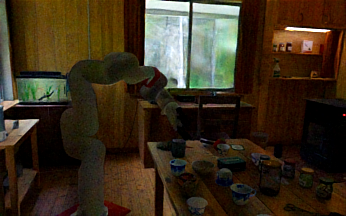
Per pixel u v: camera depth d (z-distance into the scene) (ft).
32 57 11.127
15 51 10.949
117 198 8.811
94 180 3.564
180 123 4.208
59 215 3.736
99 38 11.548
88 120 3.380
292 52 13.057
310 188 4.455
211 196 4.094
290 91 14.092
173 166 4.670
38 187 9.170
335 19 12.724
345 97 13.251
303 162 12.280
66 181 9.821
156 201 6.406
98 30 11.478
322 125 11.280
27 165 10.840
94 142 3.503
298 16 12.283
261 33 13.108
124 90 11.968
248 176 4.815
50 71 11.381
